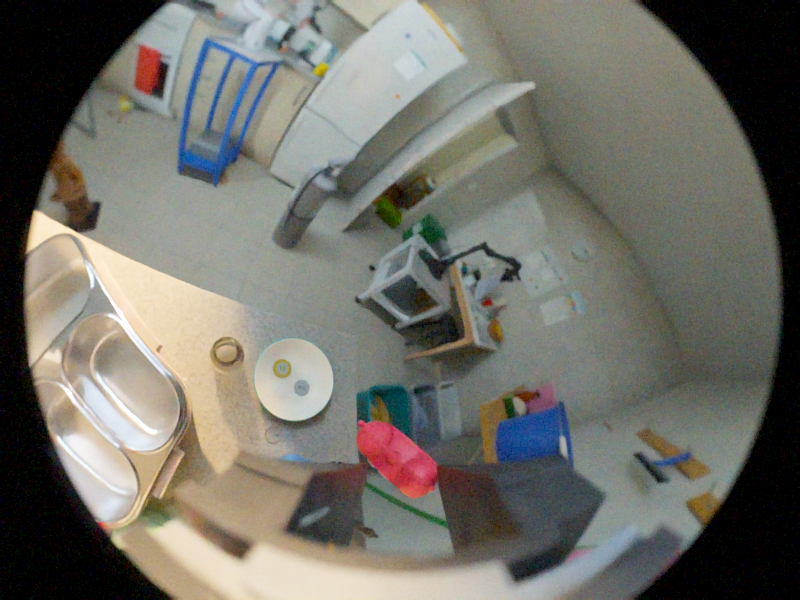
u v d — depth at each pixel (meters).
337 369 0.251
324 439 0.190
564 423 0.400
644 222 0.652
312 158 1.162
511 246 1.845
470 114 0.887
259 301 0.918
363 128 1.022
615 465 0.298
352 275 1.603
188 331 0.120
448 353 1.985
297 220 0.974
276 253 1.101
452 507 0.053
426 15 0.345
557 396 1.122
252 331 0.180
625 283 0.946
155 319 0.093
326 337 0.258
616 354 0.887
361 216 2.050
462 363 1.832
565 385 1.109
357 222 1.947
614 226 1.066
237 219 0.918
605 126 0.530
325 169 0.765
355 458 0.205
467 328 1.345
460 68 0.895
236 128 0.774
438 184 3.141
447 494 0.063
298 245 1.266
